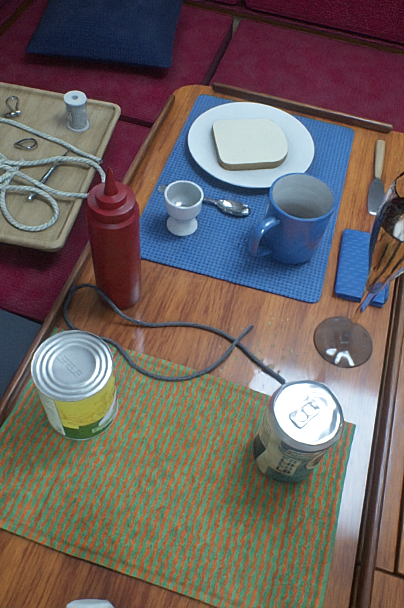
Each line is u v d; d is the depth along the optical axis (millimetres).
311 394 535
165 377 650
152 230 778
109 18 1379
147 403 636
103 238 594
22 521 560
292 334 703
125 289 673
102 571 543
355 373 678
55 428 604
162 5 1450
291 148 877
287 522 575
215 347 686
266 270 752
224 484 592
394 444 632
